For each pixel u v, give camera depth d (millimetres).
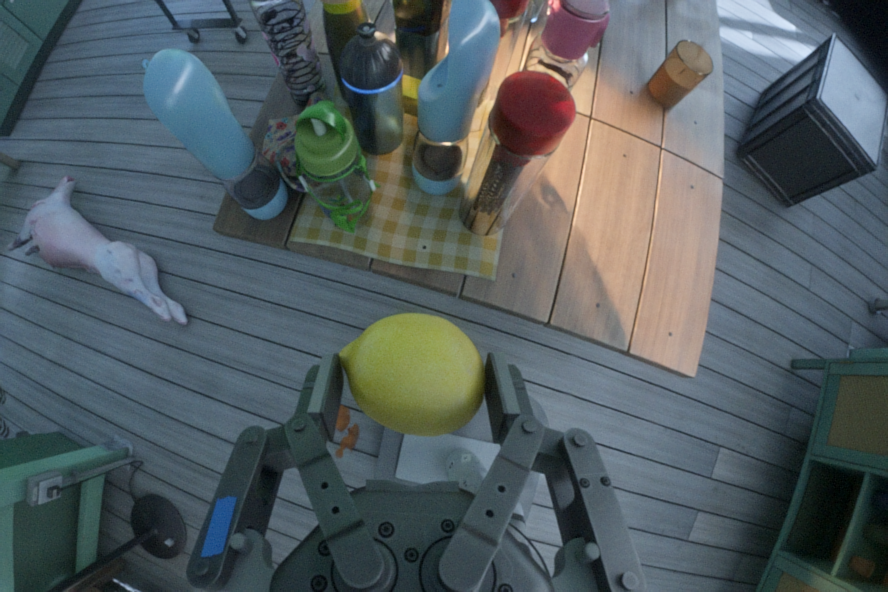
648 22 405
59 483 878
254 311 1222
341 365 160
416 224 439
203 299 1240
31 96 1354
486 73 230
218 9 1251
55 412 1307
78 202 1301
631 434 1112
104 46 1309
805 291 1033
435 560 84
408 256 440
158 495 1258
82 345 1293
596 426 1124
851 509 824
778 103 876
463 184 434
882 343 978
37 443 1135
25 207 1337
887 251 965
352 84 310
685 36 399
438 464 864
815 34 974
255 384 1222
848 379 780
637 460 1110
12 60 1155
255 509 108
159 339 1256
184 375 1246
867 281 987
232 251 1230
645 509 1105
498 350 1154
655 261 413
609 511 88
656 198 413
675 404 1097
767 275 1054
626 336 417
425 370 129
